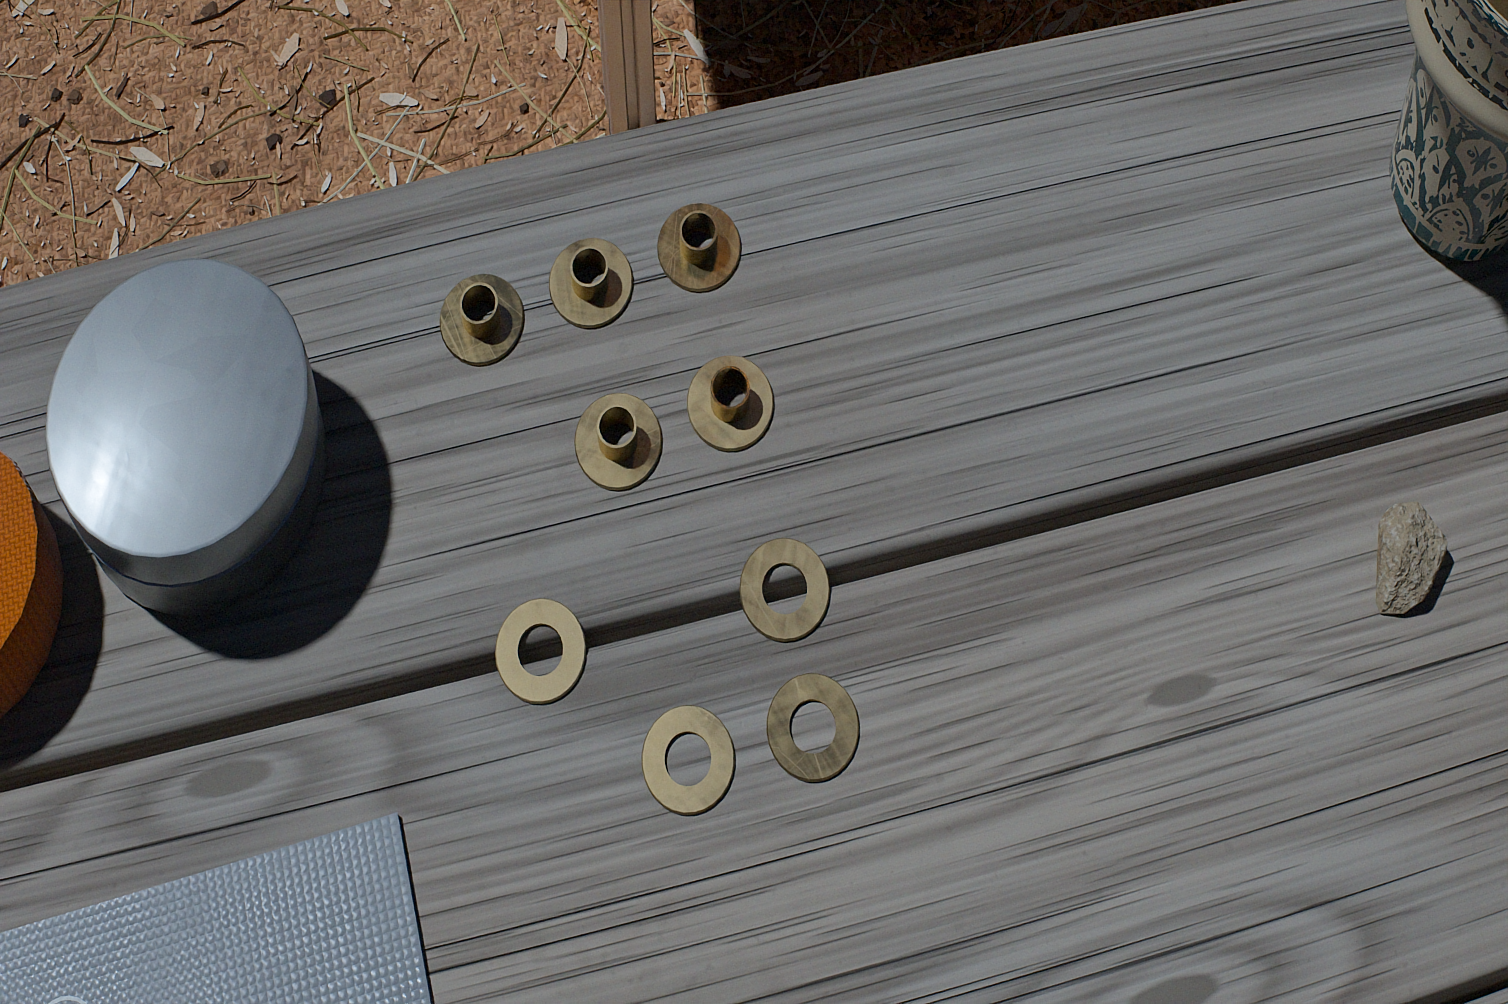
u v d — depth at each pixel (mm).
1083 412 595
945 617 570
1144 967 530
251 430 552
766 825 546
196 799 548
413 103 1694
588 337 605
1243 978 529
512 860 542
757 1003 527
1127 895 538
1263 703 559
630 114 1639
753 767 553
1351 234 620
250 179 1666
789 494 585
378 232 620
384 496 585
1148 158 631
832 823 546
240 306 568
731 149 631
